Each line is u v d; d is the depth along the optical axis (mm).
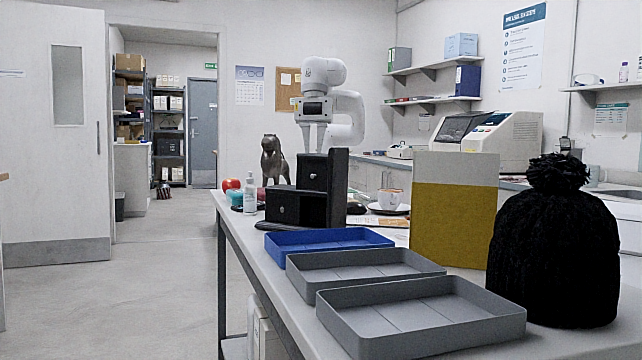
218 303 1975
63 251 3682
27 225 3565
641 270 1294
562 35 2943
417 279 733
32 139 3514
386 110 5133
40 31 3455
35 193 3562
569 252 637
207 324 2647
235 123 4587
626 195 2304
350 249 927
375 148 5140
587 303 635
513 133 2929
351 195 1897
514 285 682
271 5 4575
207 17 4385
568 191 701
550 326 655
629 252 1332
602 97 2677
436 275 772
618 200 1933
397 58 4704
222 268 1963
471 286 721
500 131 2893
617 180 2575
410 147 4170
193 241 4525
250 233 1183
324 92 1262
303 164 1173
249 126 4638
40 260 3625
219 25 4430
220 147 4553
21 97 3455
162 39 7969
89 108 3641
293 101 4750
